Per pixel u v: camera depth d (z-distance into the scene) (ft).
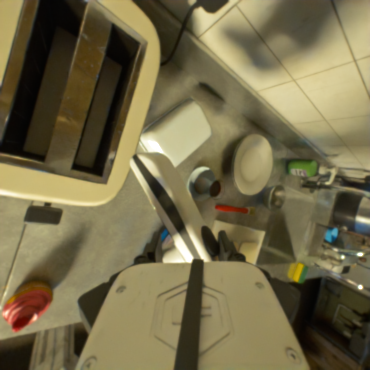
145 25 0.719
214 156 1.837
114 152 0.727
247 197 2.241
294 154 2.711
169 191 0.546
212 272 0.383
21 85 0.585
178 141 1.365
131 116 0.744
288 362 0.237
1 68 0.528
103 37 0.646
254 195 2.315
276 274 3.011
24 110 0.684
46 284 1.167
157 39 0.754
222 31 1.070
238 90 1.541
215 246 0.610
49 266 1.194
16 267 1.103
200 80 1.558
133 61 0.754
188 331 0.248
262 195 2.406
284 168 2.616
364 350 10.049
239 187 1.976
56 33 0.748
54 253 1.197
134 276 0.376
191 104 1.410
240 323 0.278
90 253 1.322
